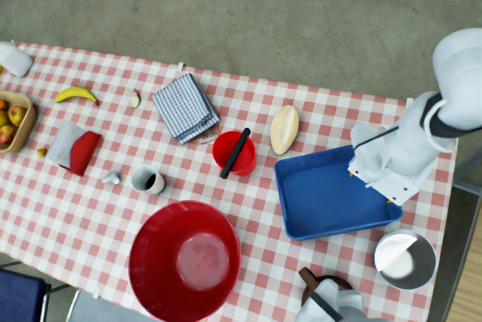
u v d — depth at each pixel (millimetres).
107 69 1253
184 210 928
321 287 532
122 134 1161
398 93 1781
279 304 910
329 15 1997
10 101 1299
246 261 959
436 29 1840
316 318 521
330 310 496
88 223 1091
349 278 894
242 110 1097
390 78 1813
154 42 2197
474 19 1812
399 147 478
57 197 1141
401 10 1914
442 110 377
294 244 946
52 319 1804
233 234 889
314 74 1909
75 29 2374
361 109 1019
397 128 474
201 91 1116
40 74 1317
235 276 879
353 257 907
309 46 1965
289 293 913
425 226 893
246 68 2008
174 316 841
